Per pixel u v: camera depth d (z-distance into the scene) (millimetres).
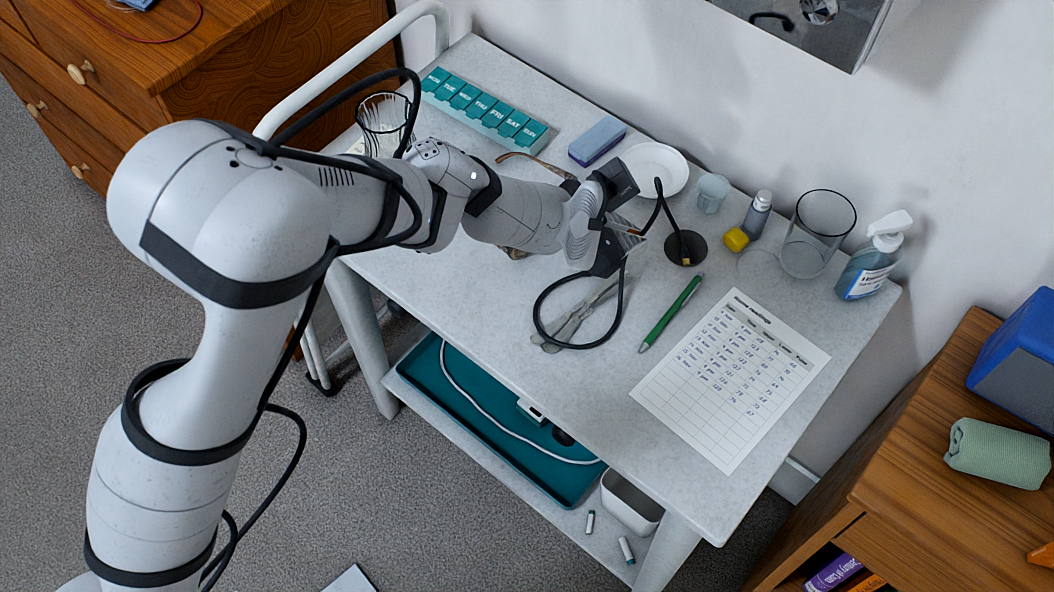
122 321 1929
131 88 1233
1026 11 762
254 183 445
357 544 1666
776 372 1011
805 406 989
